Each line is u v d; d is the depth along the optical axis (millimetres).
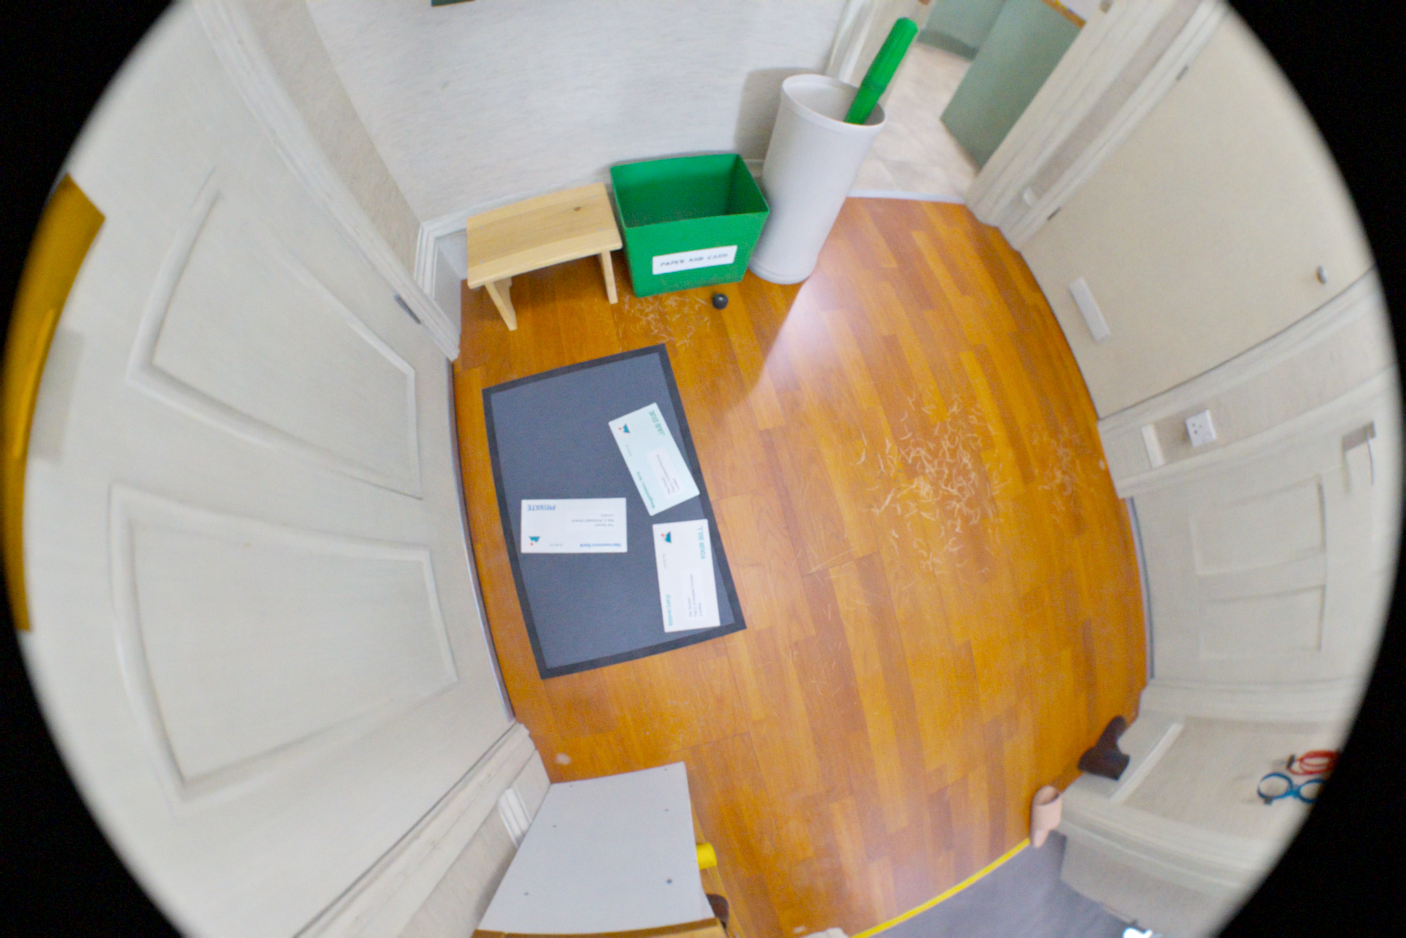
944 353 1039
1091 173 749
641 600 830
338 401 449
